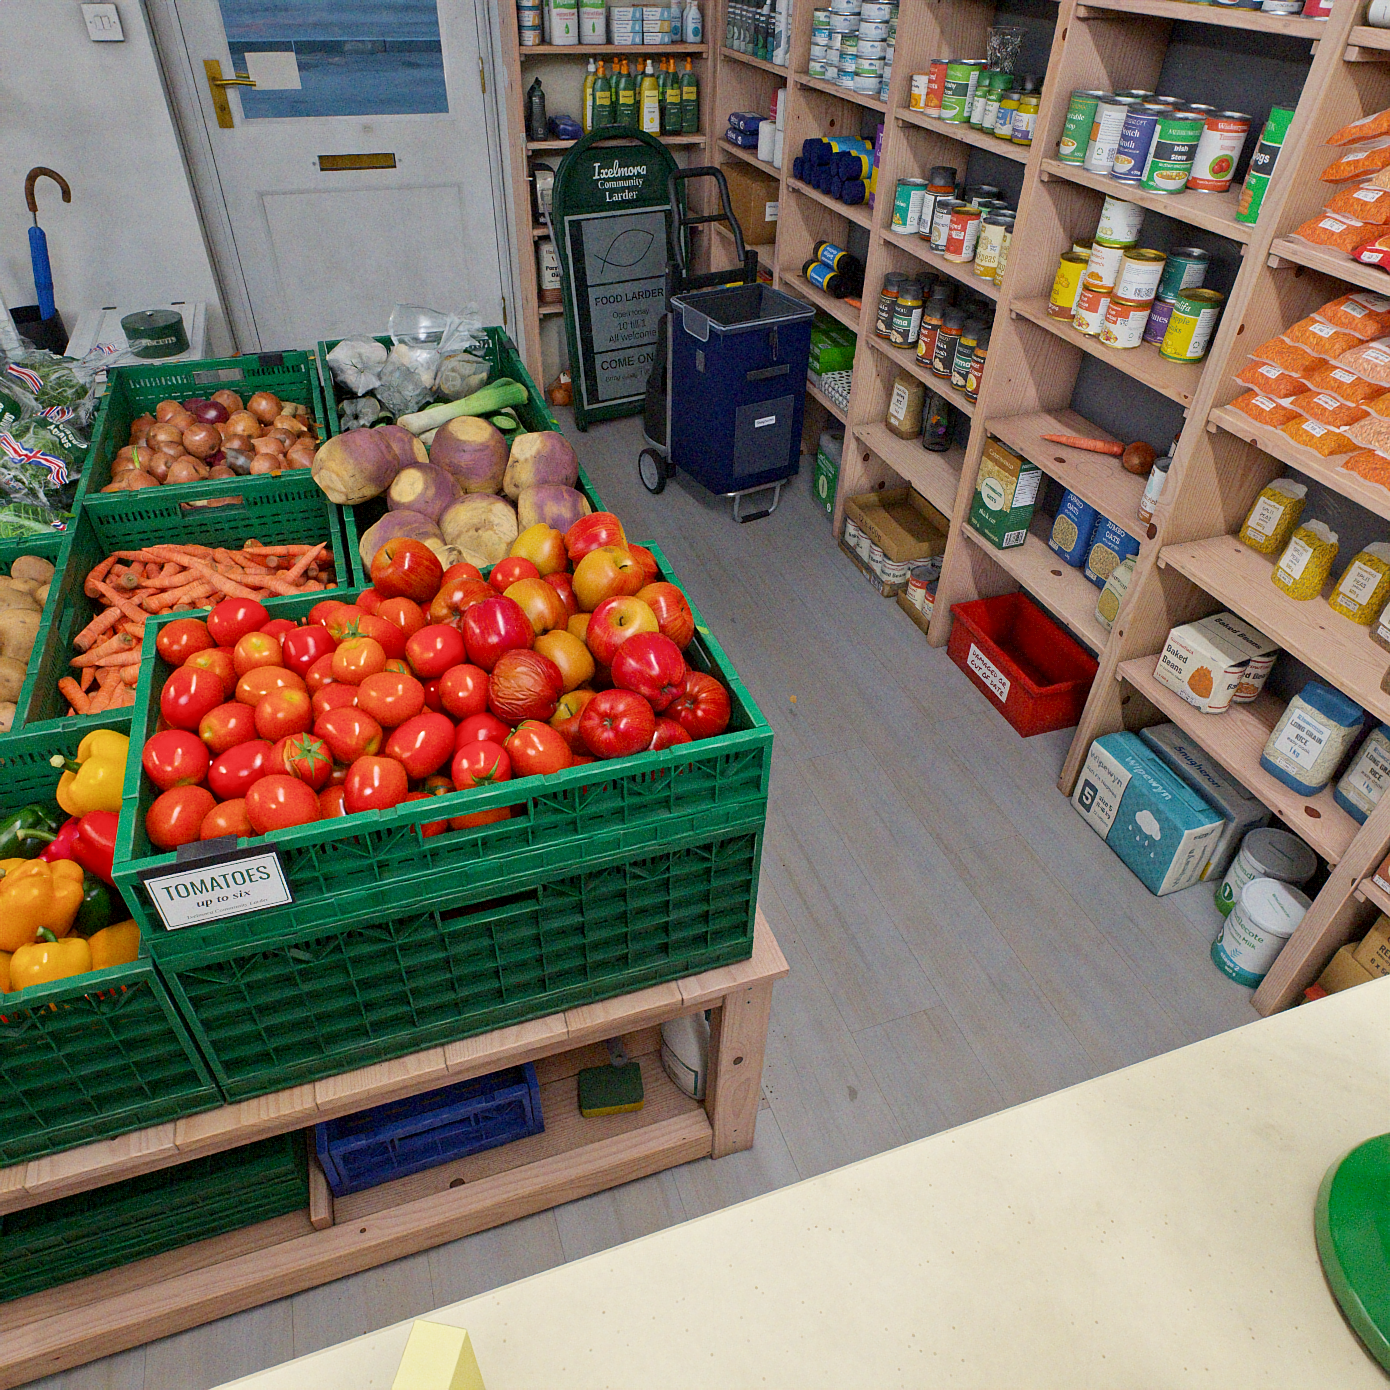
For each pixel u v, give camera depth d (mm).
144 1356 1311
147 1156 1025
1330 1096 329
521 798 927
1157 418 2022
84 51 2839
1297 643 1554
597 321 3424
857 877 1985
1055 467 2021
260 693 994
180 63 3066
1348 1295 275
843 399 2841
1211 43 1742
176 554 1533
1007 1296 279
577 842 989
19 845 1133
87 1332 1251
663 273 3468
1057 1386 263
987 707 2417
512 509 1567
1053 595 2125
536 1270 1405
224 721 961
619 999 1176
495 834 960
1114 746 2027
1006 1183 304
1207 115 1633
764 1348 268
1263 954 1748
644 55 3302
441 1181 1424
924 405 2701
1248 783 1693
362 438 1527
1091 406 2196
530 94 3124
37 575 1599
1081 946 1868
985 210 2238
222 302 3427
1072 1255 288
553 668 982
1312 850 1863
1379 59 1315
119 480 1772
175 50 3043
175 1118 1039
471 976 1078
